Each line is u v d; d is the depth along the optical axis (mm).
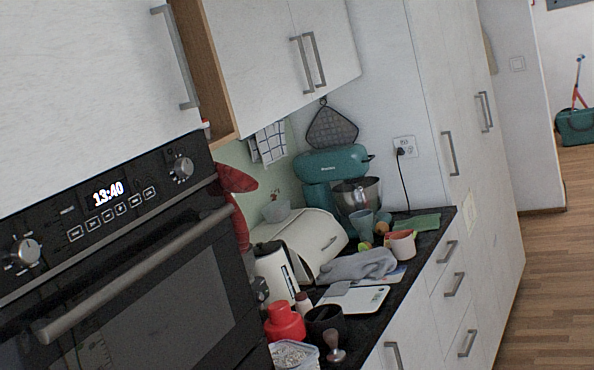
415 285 2285
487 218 3288
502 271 3430
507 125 4839
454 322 2618
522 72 4682
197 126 1316
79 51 1067
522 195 4956
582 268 3956
